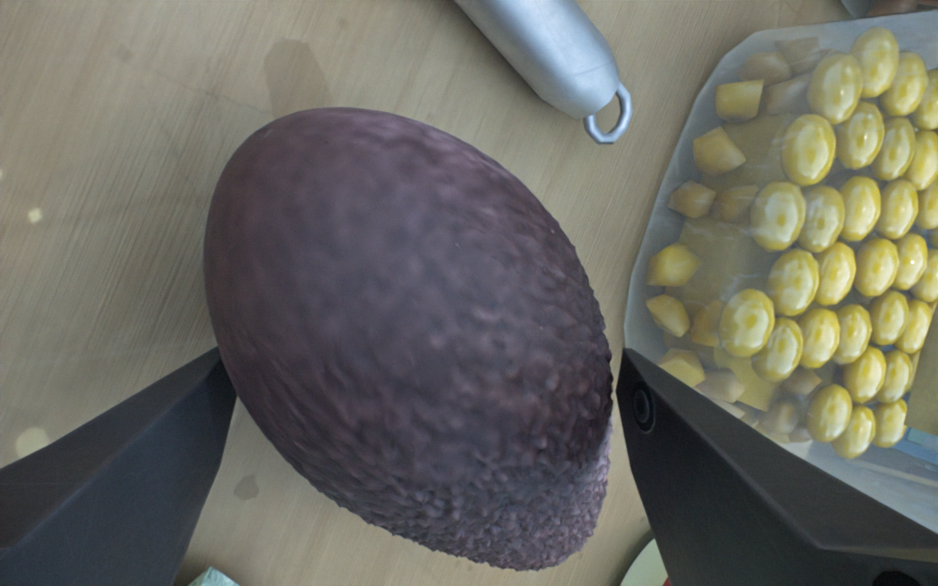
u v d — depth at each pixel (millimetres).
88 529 81
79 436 89
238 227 94
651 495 112
